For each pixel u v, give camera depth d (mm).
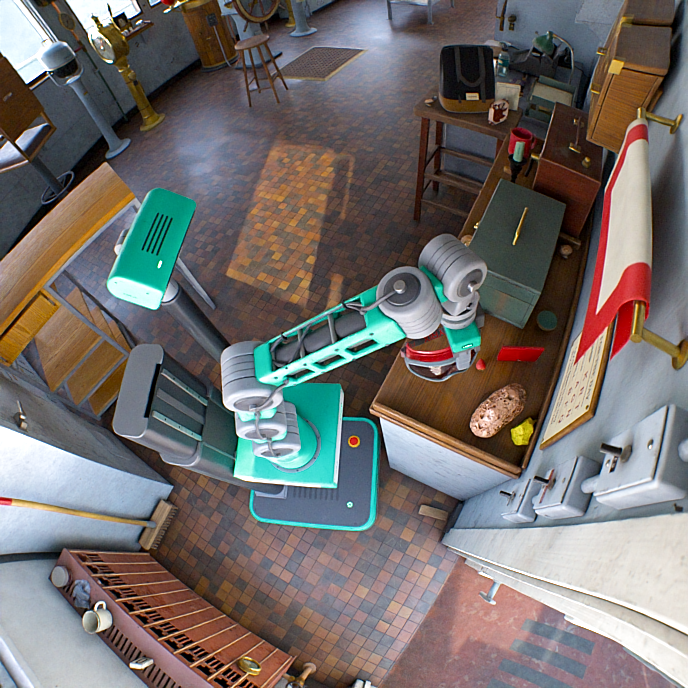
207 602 1459
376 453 1584
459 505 1581
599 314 426
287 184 2695
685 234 345
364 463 1571
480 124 1570
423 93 3090
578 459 415
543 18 1979
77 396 1879
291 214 2552
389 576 1582
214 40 3641
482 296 960
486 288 924
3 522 923
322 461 1060
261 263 2401
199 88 3808
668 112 495
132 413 710
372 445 1598
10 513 940
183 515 1798
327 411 1119
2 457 875
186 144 3195
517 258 871
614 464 294
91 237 1397
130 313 2389
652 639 294
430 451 1076
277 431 776
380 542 1655
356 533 1685
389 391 959
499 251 885
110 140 3292
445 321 613
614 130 660
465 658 1354
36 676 703
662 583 182
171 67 3893
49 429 1196
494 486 1084
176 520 1789
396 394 953
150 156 3230
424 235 2341
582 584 283
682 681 252
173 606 1225
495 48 2113
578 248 1057
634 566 219
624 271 355
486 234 910
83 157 3431
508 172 1160
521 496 588
